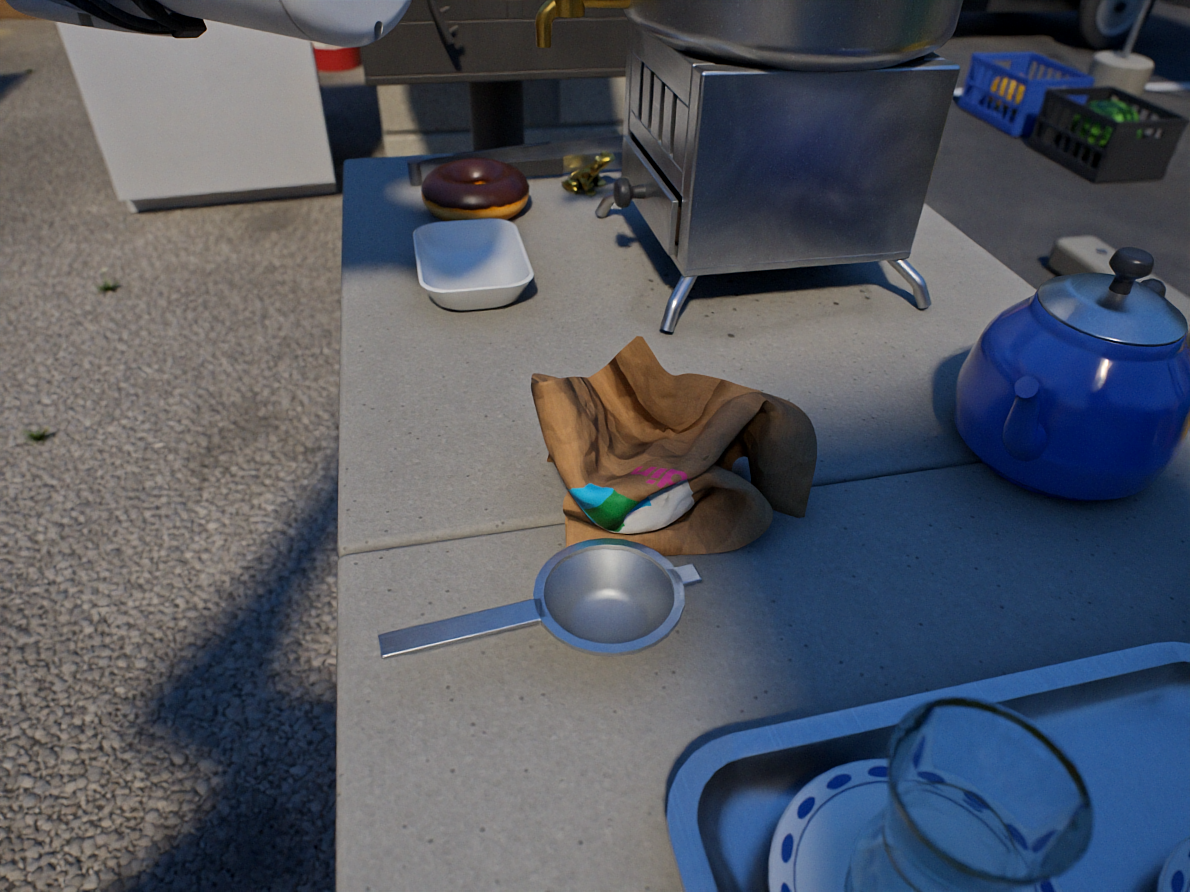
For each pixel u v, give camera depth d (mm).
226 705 1204
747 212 621
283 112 2383
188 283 2164
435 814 349
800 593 452
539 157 880
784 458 471
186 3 413
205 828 1063
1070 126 3098
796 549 477
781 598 448
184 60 2229
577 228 799
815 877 318
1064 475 491
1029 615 445
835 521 496
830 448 550
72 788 1097
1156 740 383
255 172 2460
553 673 406
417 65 1084
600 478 447
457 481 512
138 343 1935
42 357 1878
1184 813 356
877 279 740
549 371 608
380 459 526
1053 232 2613
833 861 325
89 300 2081
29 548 1426
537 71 1125
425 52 1076
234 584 1381
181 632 1301
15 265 2211
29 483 1553
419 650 379
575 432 434
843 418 577
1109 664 394
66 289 2120
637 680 405
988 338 520
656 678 406
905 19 534
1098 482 489
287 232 2415
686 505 472
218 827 1065
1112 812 355
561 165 886
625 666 411
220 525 1486
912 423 575
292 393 1802
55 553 1419
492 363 614
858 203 638
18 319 2000
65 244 2314
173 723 1178
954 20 575
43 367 1847
